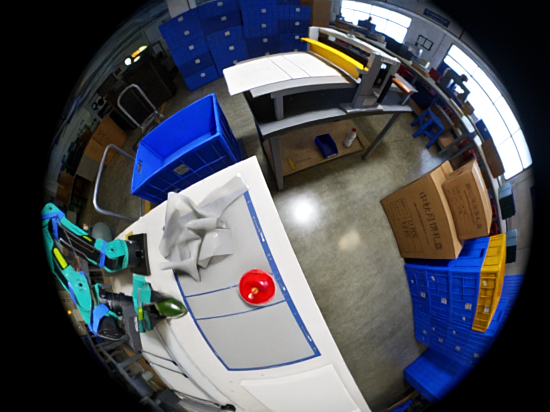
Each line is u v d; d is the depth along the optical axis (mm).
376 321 857
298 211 1126
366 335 821
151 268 285
